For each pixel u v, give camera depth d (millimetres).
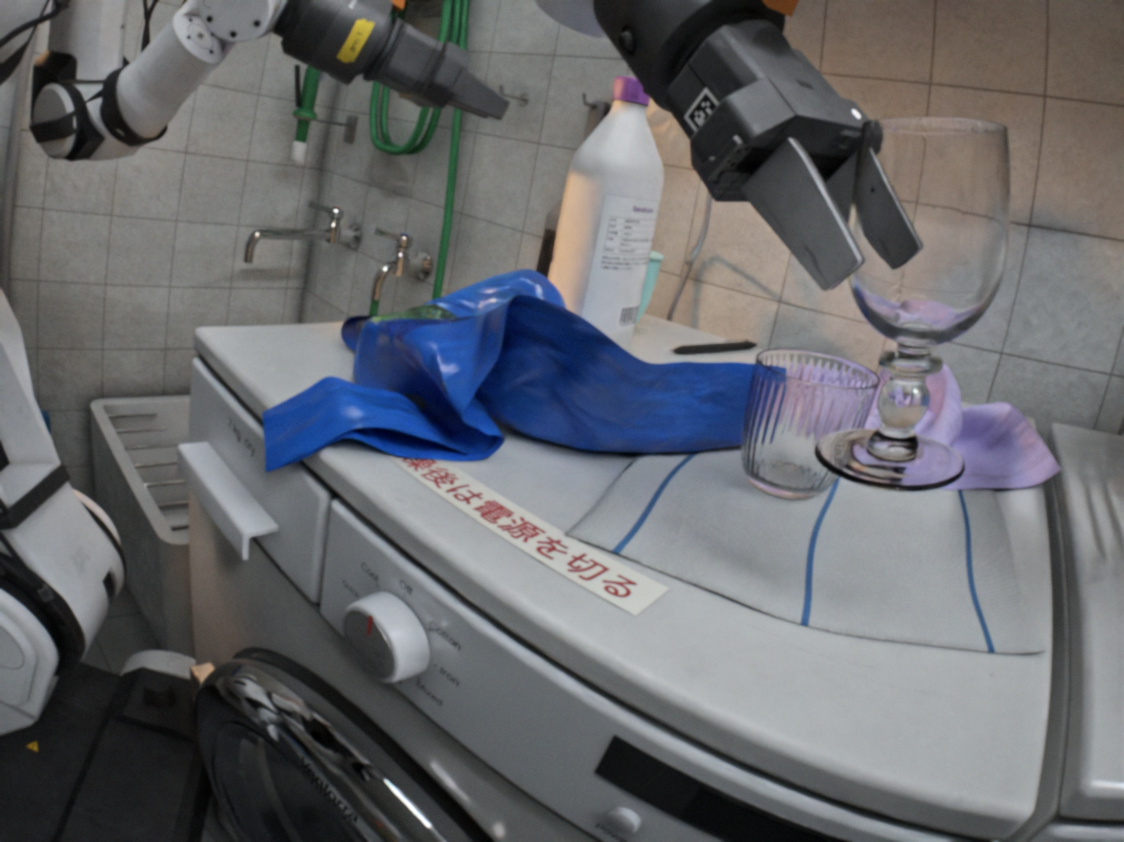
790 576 247
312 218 1524
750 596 230
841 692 158
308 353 479
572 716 191
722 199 272
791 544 279
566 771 184
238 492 381
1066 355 493
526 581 240
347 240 1377
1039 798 76
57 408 1086
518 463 360
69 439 1102
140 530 846
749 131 243
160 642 807
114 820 320
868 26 725
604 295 578
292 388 407
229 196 1363
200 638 456
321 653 317
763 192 257
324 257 1476
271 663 345
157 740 482
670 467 373
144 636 826
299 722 273
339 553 307
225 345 452
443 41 1185
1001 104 595
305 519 333
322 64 551
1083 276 496
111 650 755
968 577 222
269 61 1398
